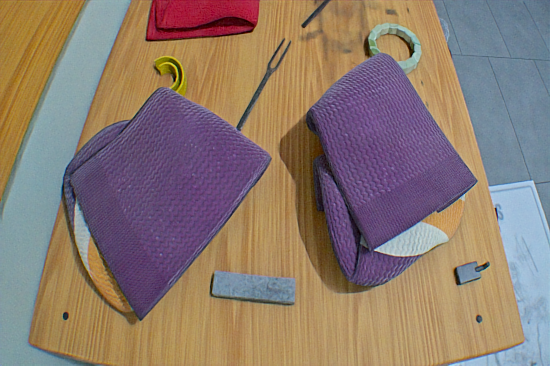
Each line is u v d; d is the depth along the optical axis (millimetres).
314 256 331
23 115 240
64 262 278
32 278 255
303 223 349
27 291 244
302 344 282
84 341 243
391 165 343
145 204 285
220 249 320
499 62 1753
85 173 289
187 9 475
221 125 334
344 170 332
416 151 358
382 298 314
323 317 298
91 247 258
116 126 324
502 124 1520
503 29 1917
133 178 295
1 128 211
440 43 529
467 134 438
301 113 425
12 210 238
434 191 335
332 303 307
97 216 269
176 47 458
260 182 368
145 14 487
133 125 324
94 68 404
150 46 453
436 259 342
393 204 321
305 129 413
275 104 428
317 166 346
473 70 1692
